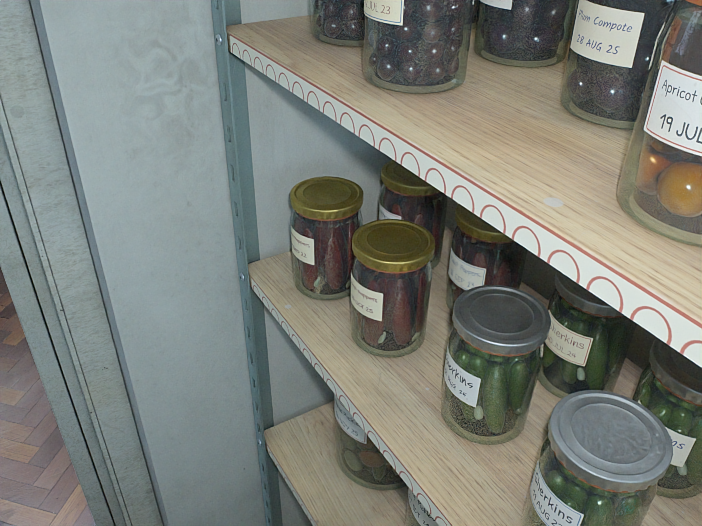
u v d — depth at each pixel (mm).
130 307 818
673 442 521
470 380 568
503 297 589
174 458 995
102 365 942
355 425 884
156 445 961
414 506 791
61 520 1412
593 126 459
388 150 457
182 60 696
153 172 744
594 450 443
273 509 1171
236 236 823
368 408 644
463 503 553
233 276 880
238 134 757
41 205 778
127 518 1130
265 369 978
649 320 299
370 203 946
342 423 910
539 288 819
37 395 1727
